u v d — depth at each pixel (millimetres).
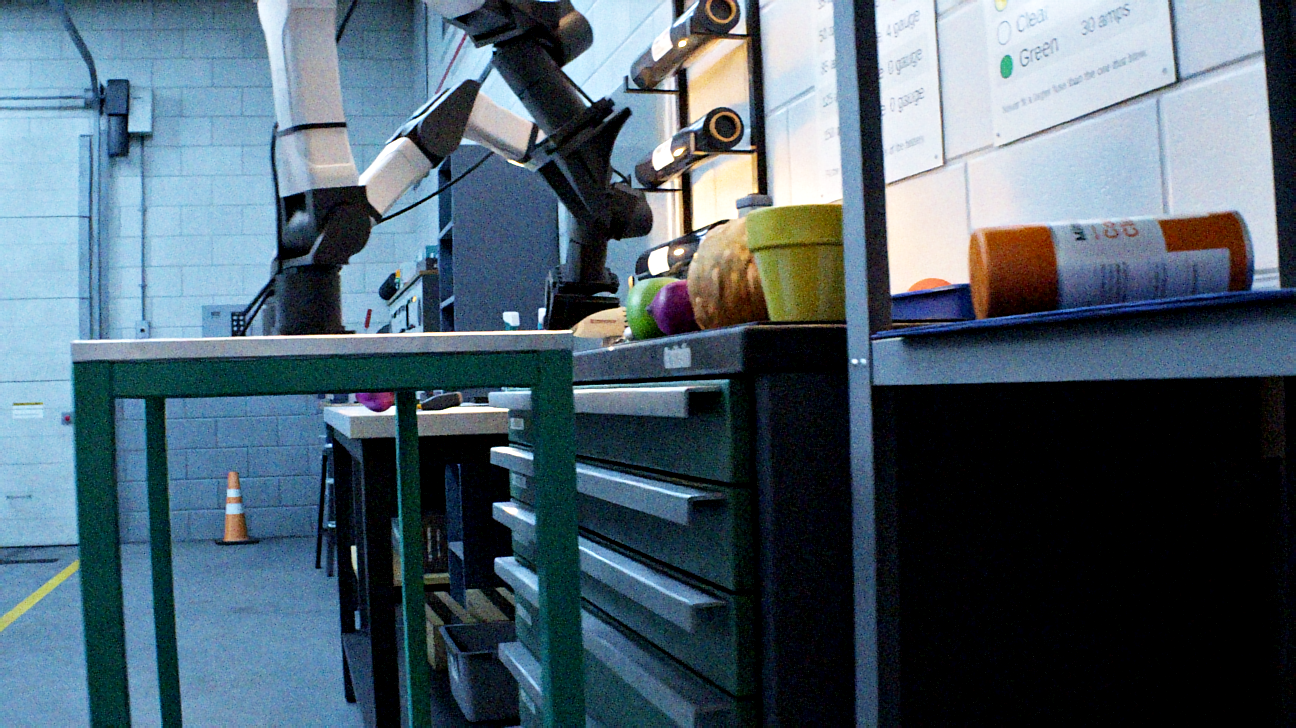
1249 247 772
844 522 989
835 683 984
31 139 7929
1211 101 1180
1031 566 1034
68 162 7993
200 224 8288
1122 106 1319
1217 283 779
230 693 3894
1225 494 1085
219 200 8325
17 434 7876
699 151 2310
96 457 924
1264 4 1053
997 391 1027
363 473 2131
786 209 1046
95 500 923
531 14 1344
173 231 8239
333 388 984
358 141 8582
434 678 3141
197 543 8069
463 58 6200
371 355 1007
